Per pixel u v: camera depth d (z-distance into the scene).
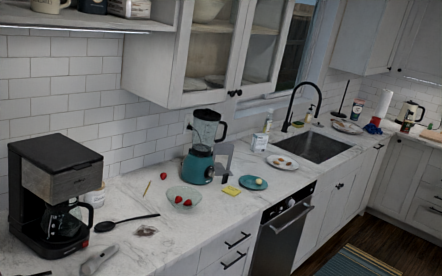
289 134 3.054
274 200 2.021
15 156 1.315
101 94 1.729
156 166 2.143
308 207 2.426
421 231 3.762
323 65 3.452
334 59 3.481
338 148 3.216
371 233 3.684
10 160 1.339
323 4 3.264
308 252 2.942
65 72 1.563
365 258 3.290
